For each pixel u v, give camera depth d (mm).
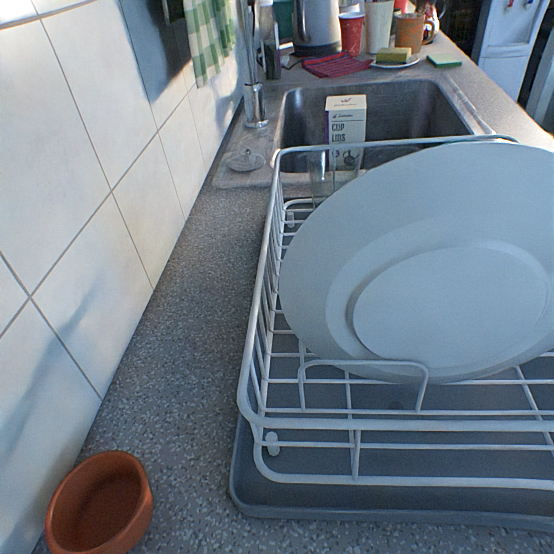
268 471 291
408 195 203
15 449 274
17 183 280
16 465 275
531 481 270
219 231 581
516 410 310
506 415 332
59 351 321
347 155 995
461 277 224
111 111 405
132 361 415
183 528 294
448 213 203
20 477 278
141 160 468
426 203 203
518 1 2456
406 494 294
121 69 425
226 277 502
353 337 273
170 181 552
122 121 427
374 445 300
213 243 560
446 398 348
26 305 287
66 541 274
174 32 576
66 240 333
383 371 301
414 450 318
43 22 309
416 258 217
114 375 404
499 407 338
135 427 359
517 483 270
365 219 214
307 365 285
